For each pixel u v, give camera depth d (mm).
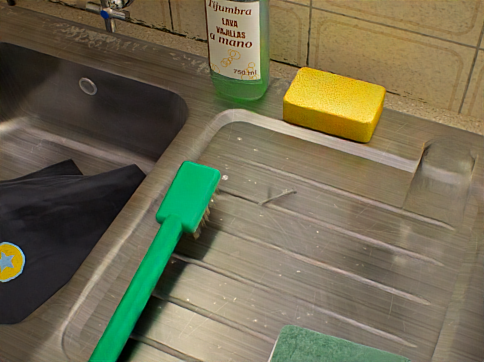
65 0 995
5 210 850
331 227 719
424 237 708
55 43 940
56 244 880
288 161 787
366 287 671
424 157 690
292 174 769
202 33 920
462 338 622
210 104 845
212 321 653
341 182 762
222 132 822
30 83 995
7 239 845
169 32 947
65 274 870
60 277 868
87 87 941
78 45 935
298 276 683
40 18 981
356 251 700
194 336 643
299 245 708
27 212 859
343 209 737
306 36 844
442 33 754
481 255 682
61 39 946
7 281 851
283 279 681
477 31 733
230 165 786
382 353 587
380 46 805
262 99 848
